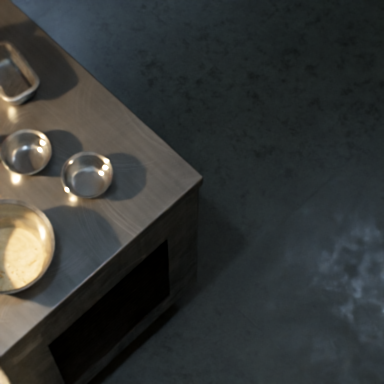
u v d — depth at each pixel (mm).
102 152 2575
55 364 2744
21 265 2440
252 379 3259
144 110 3663
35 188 2534
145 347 3302
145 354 3293
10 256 2450
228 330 3326
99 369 3113
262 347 3303
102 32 3800
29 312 2401
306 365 3278
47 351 2616
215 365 3278
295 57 3756
